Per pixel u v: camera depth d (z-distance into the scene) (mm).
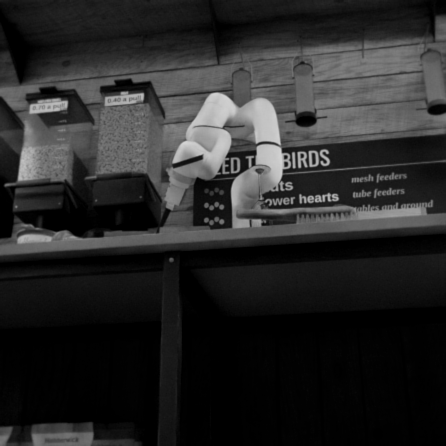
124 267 1661
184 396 2197
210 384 2114
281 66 2604
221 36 2703
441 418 2053
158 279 1845
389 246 1578
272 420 2127
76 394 2254
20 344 2282
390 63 2534
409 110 2448
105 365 2277
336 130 2462
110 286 1895
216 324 2119
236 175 2443
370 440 2060
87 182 2133
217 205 2408
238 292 1956
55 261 1696
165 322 1582
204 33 2722
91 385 2258
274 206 2373
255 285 1900
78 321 2218
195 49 2698
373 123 2450
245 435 2122
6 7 2607
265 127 1926
